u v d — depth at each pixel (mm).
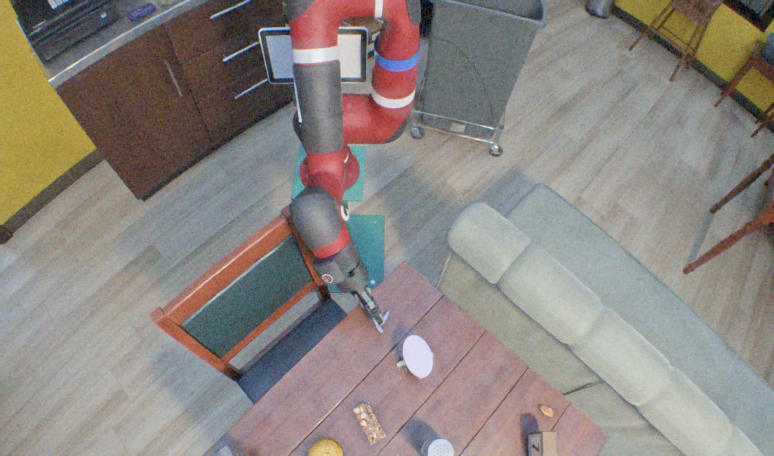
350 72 920
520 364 943
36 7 979
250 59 1723
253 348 1626
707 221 2216
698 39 2833
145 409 1457
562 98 2527
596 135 2404
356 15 631
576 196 2154
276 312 1118
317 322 1234
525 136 2313
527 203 1570
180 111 1619
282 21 1695
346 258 782
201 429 1458
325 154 785
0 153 1402
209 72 1596
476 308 1283
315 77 669
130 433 1406
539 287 882
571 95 2556
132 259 1730
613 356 834
